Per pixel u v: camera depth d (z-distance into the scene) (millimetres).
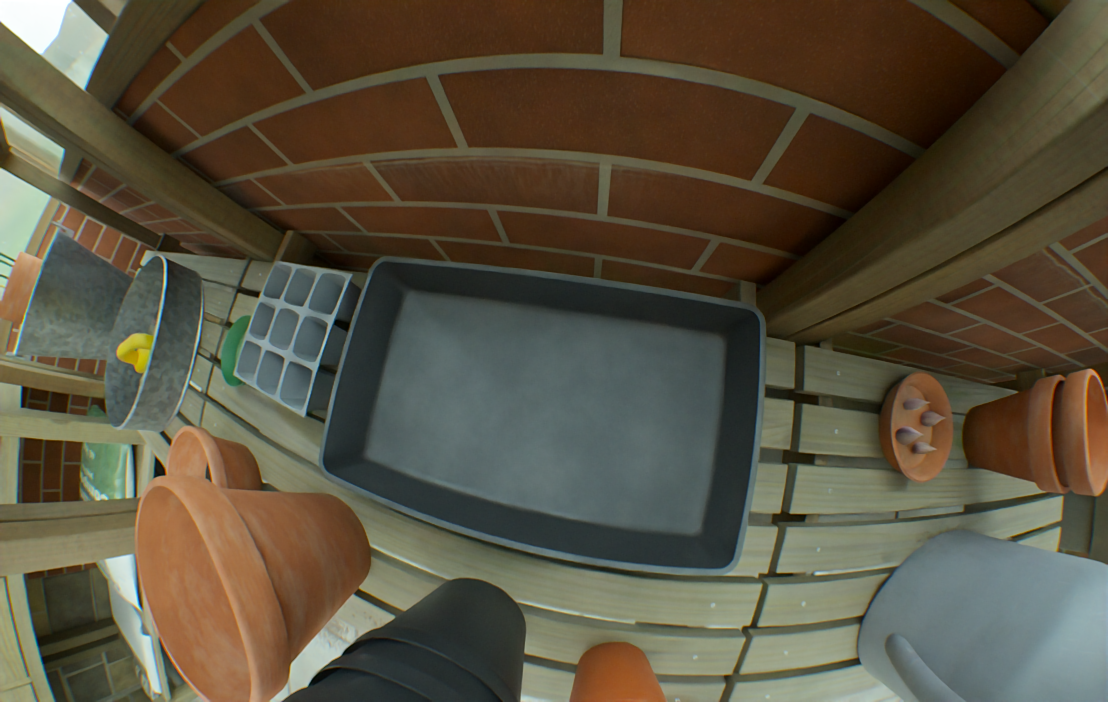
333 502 232
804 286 204
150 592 82
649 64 124
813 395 263
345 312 264
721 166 178
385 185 271
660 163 192
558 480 241
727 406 233
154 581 89
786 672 165
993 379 330
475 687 103
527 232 324
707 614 194
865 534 190
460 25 115
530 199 266
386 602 228
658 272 349
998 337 208
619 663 163
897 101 85
